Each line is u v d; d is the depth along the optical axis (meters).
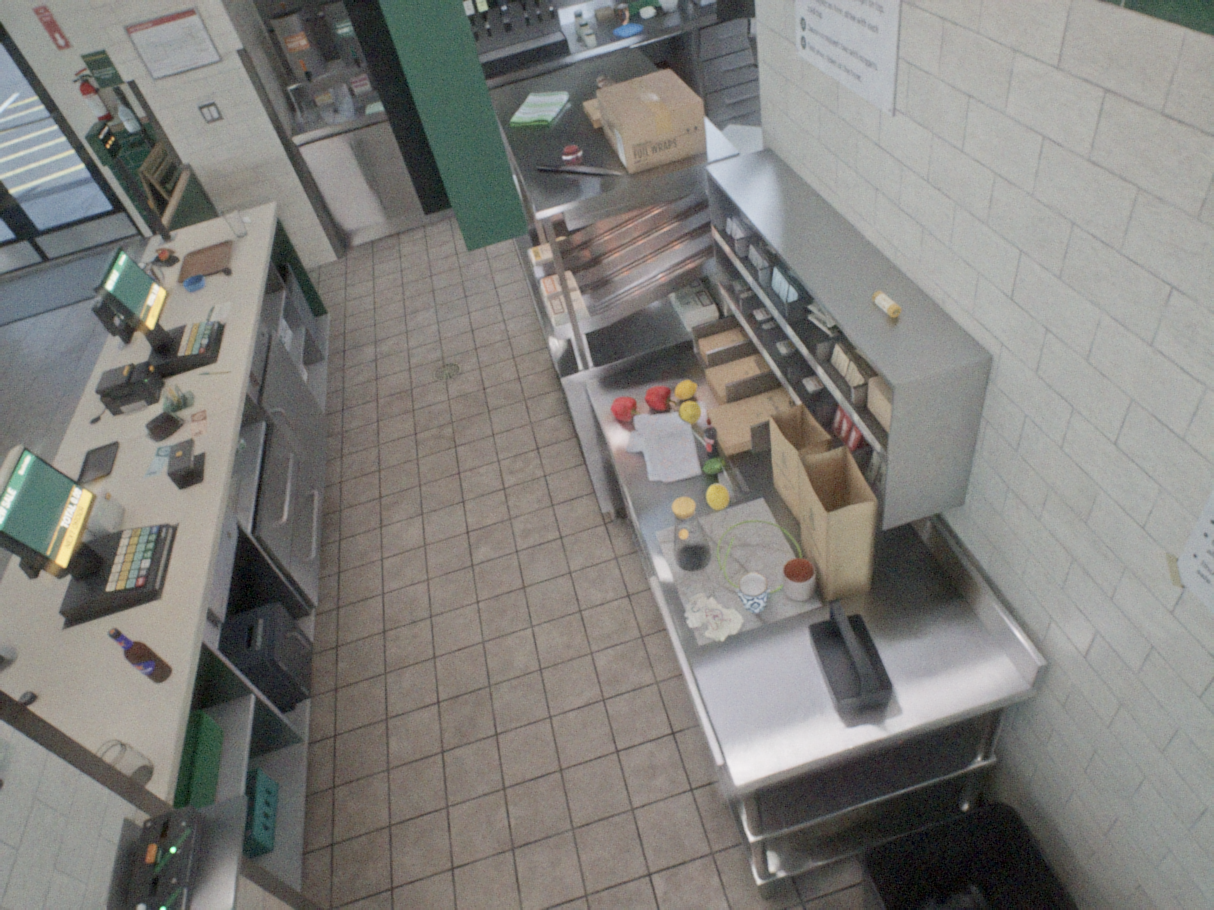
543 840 2.551
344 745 2.942
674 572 2.090
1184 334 1.049
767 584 1.907
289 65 5.708
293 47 5.290
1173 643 1.257
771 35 2.069
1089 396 1.274
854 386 1.747
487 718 2.905
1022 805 2.004
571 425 3.995
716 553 2.107
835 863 2.337
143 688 2.163
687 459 2.360
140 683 2.178
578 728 2.806
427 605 3.342
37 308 6.285
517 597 3.279
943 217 1.532
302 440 3.563
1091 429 1.294
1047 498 1.478
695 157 2.422
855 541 1.797
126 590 2.382
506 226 1.194
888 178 1.696
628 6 5.888
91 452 3.033
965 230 1.473
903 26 1.467
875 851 1.913
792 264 1.864
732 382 2.427
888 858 1.964
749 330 2.391
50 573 2.223
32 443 4.876
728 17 2.646
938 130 1.459
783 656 1.855
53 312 6.190
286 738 2.793
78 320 5.998
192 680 2.182
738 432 2.363
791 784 2.011
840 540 1.784
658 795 2.582
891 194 1.704
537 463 3.842
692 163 2.396
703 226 2.848
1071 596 1.499
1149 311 1.096
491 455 3.951
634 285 2.784
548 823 2.587
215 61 4.853
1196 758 1.288
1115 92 1.039
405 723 2.958
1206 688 1.215
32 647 2.358
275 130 5.192
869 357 1.575
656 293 2.666
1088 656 1.505
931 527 1.932
